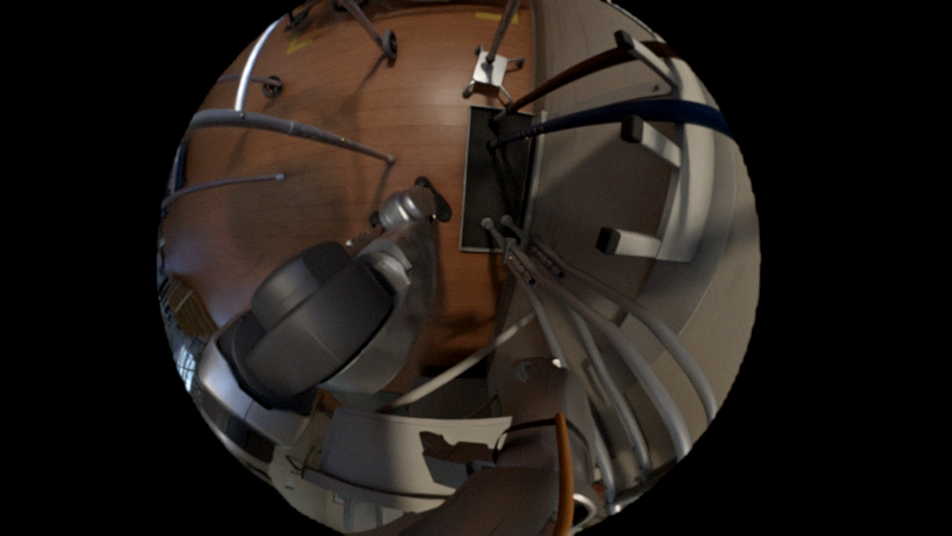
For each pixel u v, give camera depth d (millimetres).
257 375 75
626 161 227
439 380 354
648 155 178
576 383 84
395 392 1504
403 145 621
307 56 362
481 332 1086
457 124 592
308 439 1391
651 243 112
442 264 861
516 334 737
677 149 73
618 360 225
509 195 680
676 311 140
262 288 74
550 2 193
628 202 237
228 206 636
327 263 106
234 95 304
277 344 73
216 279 888
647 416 131
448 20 366
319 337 84
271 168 595
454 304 974
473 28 390
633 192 224
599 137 281
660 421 104
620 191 253
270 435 55
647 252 116
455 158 652
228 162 515
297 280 85
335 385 91
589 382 287
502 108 513
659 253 117
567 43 260
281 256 815
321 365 82
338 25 302
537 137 523
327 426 1915
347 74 457
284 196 668
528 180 663
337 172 648
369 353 101
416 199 377
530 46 423
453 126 595
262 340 73
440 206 701
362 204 719
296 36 257
